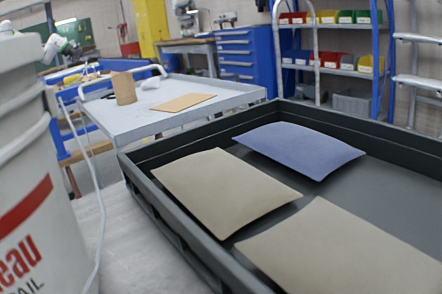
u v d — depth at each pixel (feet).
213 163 1.375
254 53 9.769
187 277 0.994
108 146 6.034
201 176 1.276
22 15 21.171
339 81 9.523
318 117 1.752
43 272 0.656
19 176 0.599
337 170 1.426
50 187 0.729
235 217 1.061
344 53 8.491
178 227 0.941
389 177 1.286
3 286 0.535
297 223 0.904
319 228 0.859
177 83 4.419
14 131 0.584
